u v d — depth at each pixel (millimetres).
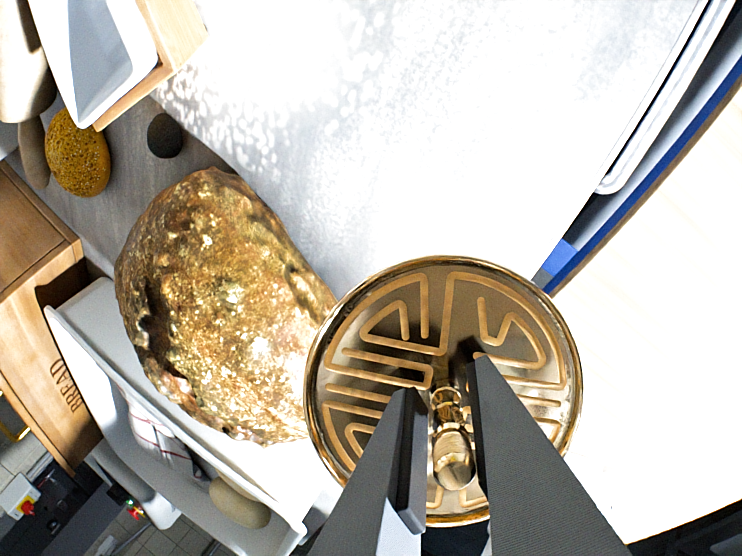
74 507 1958
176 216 225
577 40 143
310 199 244
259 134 235
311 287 251
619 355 415
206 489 670
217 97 234
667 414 421
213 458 345
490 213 199
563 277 431
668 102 235
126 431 657
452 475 60
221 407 236
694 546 1339
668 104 235
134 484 739
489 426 66
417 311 104
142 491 739
